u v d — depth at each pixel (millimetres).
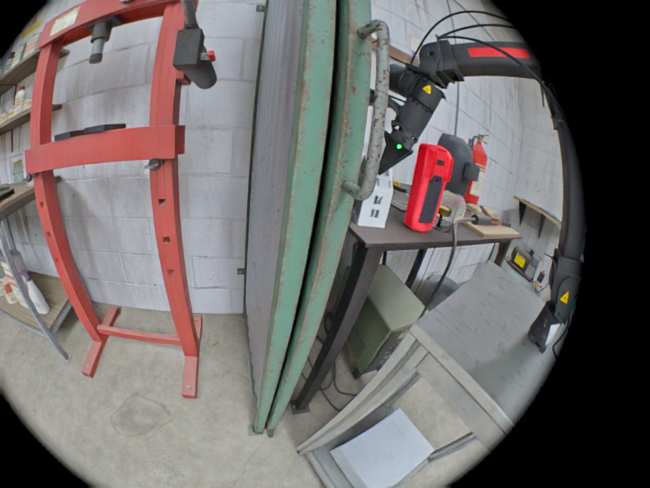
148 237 975
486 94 837
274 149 411
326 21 152
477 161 908
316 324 305
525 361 92
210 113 798
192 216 966
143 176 858
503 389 81
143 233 962
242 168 913
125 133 468
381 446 371
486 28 541
